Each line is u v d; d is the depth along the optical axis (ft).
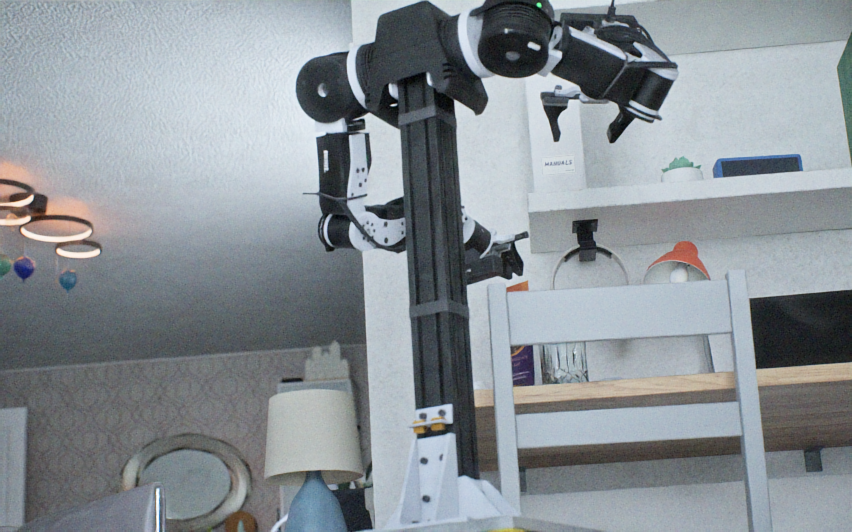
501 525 5.745
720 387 7.583
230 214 20.137
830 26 10.211
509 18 6.773
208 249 21.534
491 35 6.764
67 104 16.363
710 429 7.133
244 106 16.692
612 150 10.345
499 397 7.135
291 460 10.015
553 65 6.911
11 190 18.793
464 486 6.412
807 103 10.334
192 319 25.103
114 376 27.564
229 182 18.966
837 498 9.265
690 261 9.156
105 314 24.502
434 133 6.928
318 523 9.992
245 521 26.200
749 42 10.383
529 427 7.136
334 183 7.398
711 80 10.441
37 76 15.634
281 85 16.206
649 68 7.019
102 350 26.747
